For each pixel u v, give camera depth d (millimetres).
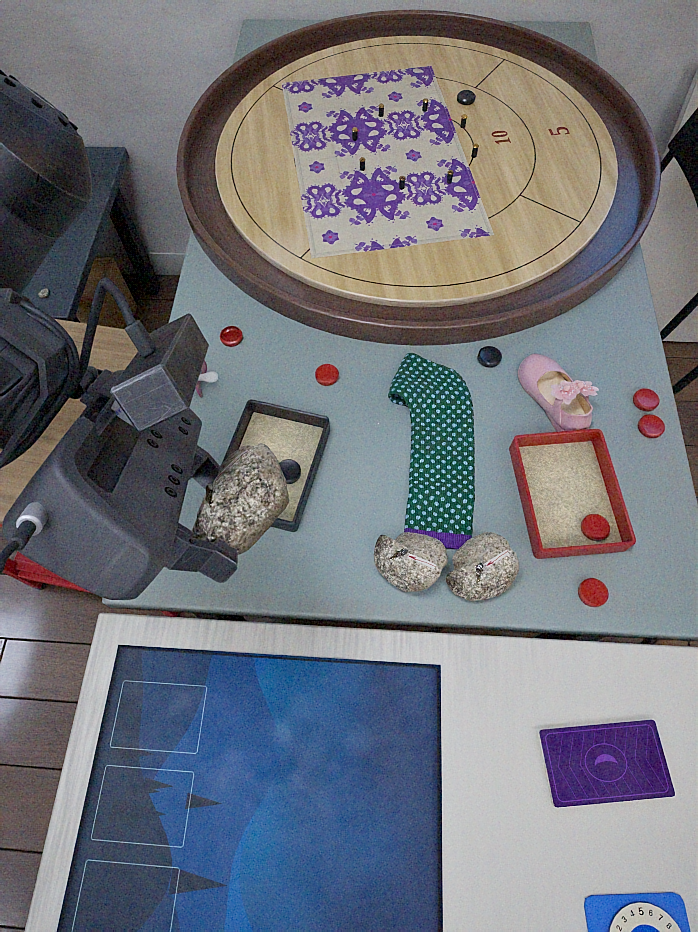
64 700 1327
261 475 367
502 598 663
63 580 1313
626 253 836
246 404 750
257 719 613
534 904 538
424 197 917
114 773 594
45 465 275
